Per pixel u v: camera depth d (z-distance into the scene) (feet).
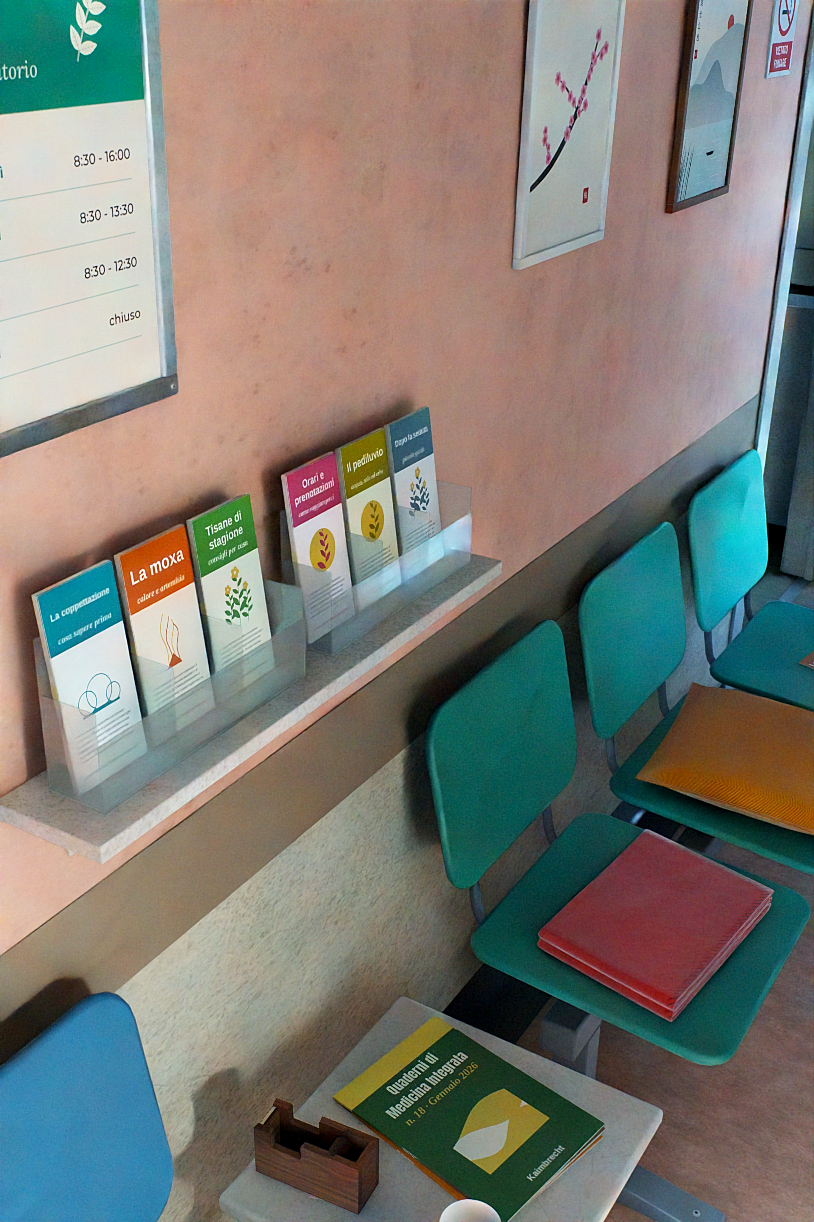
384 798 6.793
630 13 7.068
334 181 5.186
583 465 7.995
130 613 4.510
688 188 8.272
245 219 4.785
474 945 6.923
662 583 8.926
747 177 9.269
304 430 5.416
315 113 4.984
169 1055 5.657
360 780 6.527
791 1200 7.371
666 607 8.997
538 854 8.916
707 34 7.906
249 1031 6.187
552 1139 5.849
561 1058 7.186
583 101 6.741
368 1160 5.501
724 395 9.995
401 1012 6.601
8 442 4.025
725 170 8.755
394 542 5.845
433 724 6.589
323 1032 6.836
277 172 4.876
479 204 6.189
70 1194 4.753
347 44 5.050
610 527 8.607
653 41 7.401
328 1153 5.494
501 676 7.127
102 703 4.444
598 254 7.453
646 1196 7.241
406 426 5.827
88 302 4.193
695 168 8.288
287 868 6.127
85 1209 4.806
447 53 5.653
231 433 5.012
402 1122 5.918
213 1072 5.999
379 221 5.518
